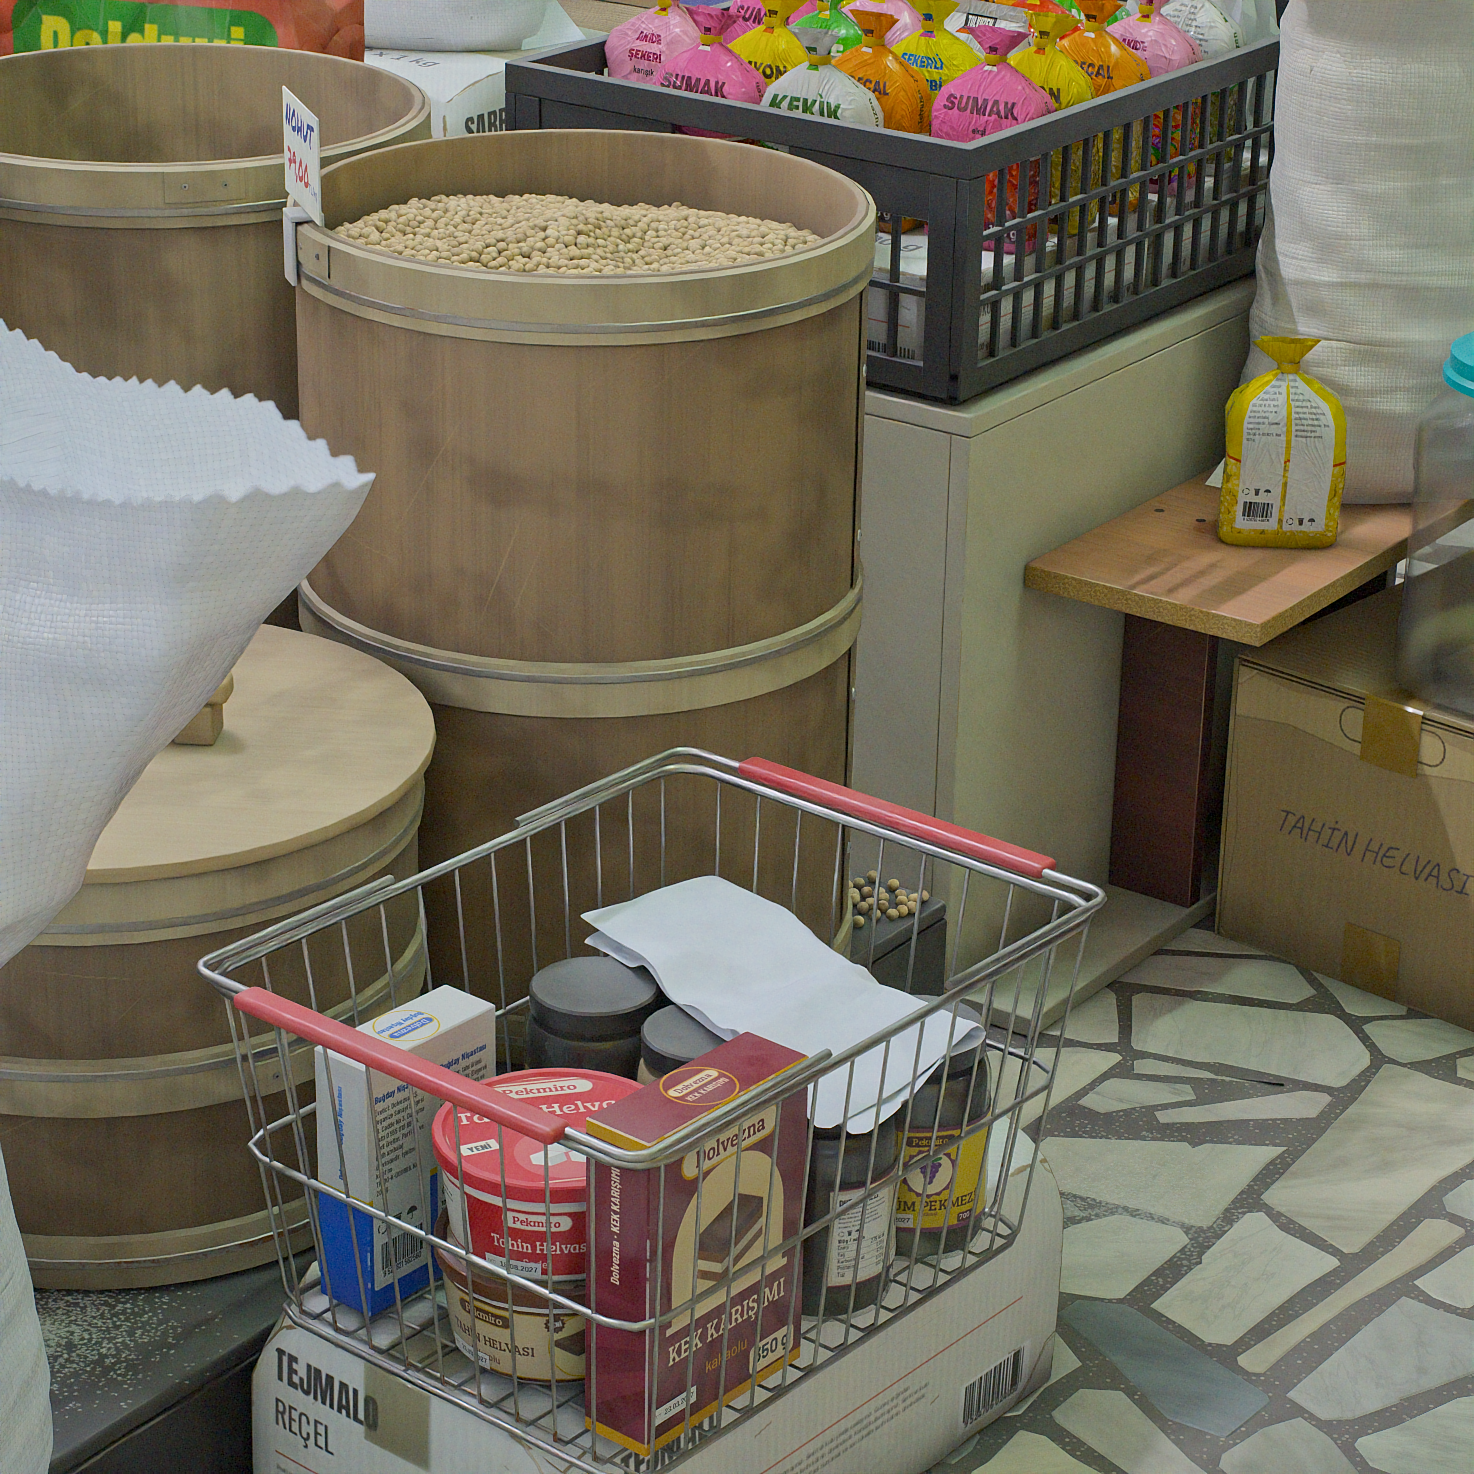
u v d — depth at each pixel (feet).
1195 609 8.533
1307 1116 8.536
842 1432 6.903
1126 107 8.716
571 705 7.474
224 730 7.182
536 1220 6.250
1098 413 8.897
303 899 6.828
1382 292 8.938
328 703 7.316
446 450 7.338
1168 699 9.251
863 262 7.551
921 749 8.789
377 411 7.404
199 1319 6.886
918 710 8.759
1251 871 9.264
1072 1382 7.499
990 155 8.270
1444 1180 8.280
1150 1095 8.611
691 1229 6.127
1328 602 8.713
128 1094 6.803
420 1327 6.580
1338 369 9.012
